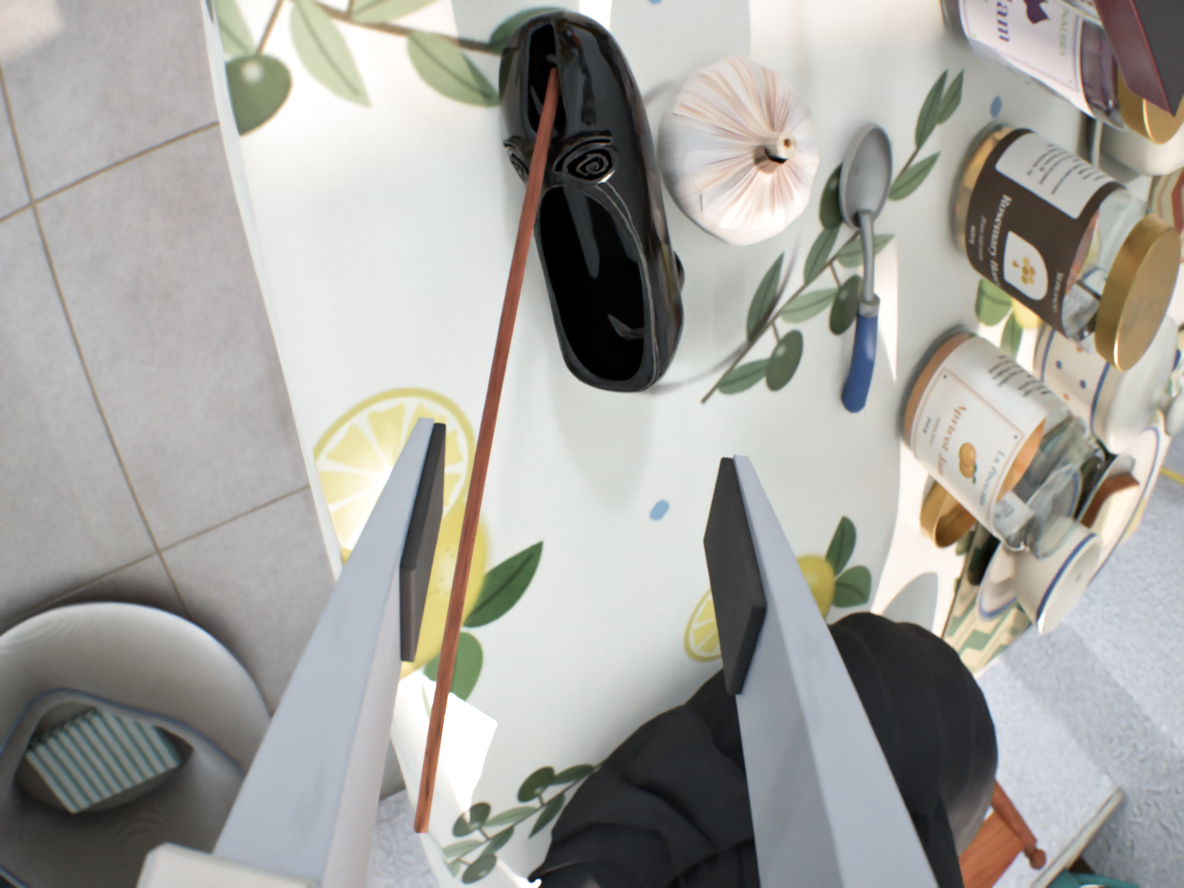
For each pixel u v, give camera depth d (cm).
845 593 51.9
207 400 106.1
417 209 25.6
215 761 110.6
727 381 36.5
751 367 36.8
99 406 98.0
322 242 24.6
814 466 43.0
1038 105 38.3
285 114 22.0
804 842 8.3
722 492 13.2
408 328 27.6
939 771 40.3
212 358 103.7
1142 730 139.9
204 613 122.1
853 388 39.6
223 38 19.9
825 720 9.0
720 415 37.3
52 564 103.9
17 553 99.8
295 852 6.7
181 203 91.6
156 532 111.1
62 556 104.2
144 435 103.3
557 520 35.5
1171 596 157.0
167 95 84.2
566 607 38.6
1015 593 59.9
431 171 25.2
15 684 96.0
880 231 36.7
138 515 108.3
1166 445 80.9
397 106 23.6
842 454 43.8
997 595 63.8
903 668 41.4
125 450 102.7
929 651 43.3
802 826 8.5
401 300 27.0
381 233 25.4
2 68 71.1
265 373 108.9
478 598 35.5
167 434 105.2
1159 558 165.3
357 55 22.2
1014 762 160.6
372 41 22.2
